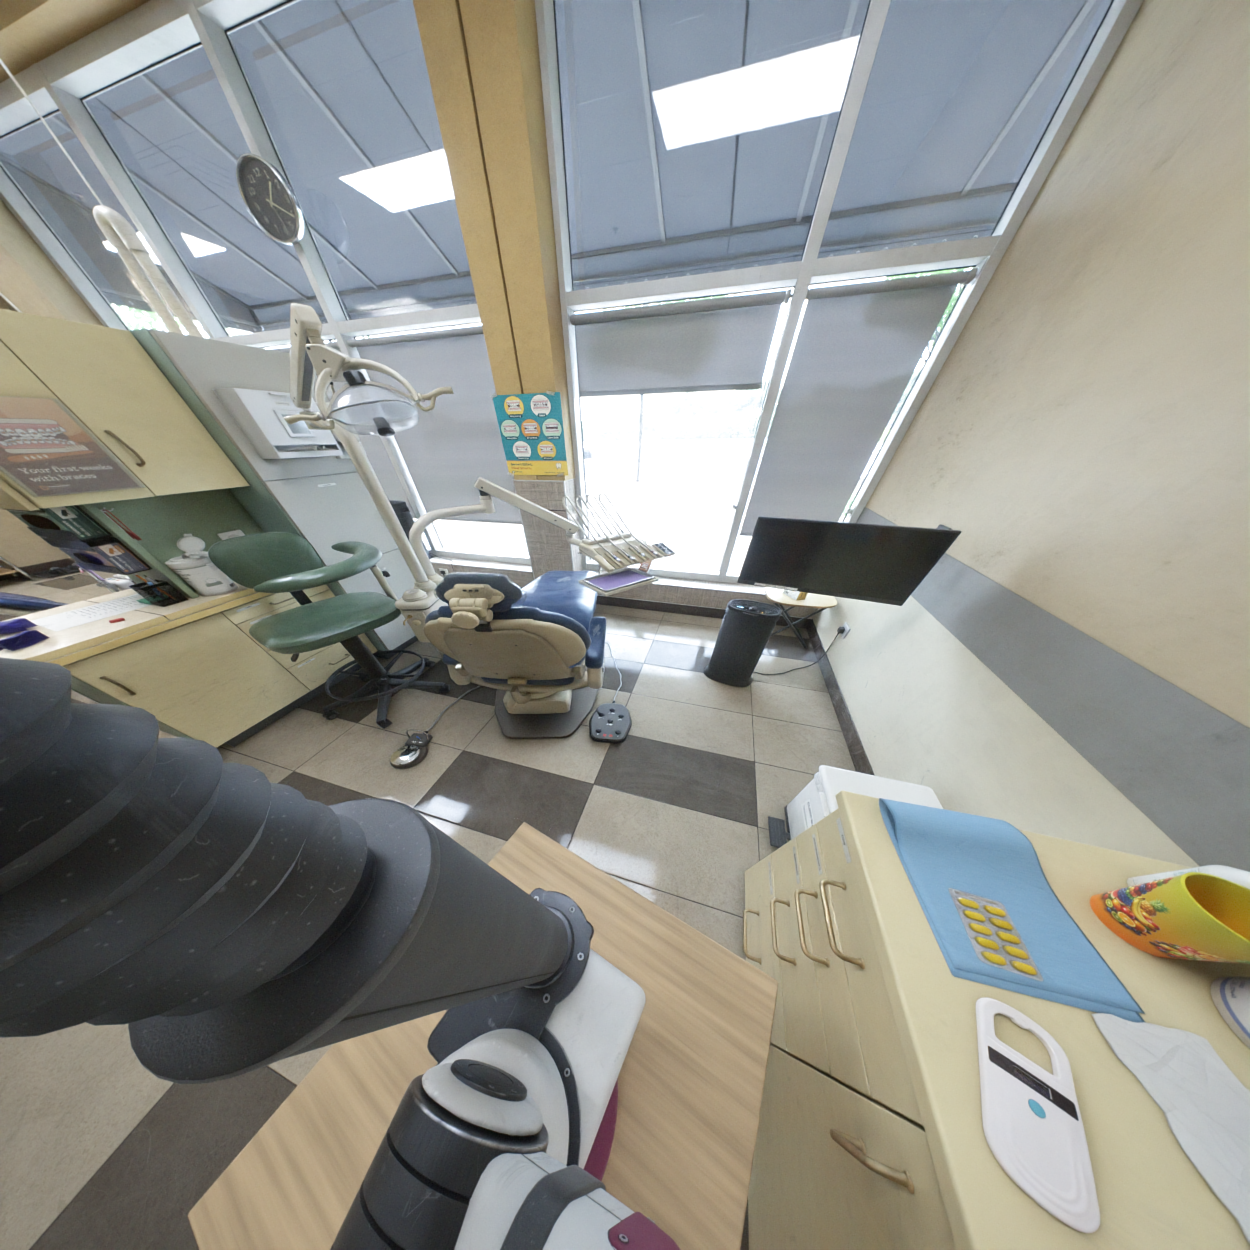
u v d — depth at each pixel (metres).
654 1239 0.133
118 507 1.133
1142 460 0.652
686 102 1.517
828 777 0.951
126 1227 0.586
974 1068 0.307
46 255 2.125
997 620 0.881
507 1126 0.166
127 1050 0.756
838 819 0.555
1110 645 0.635
